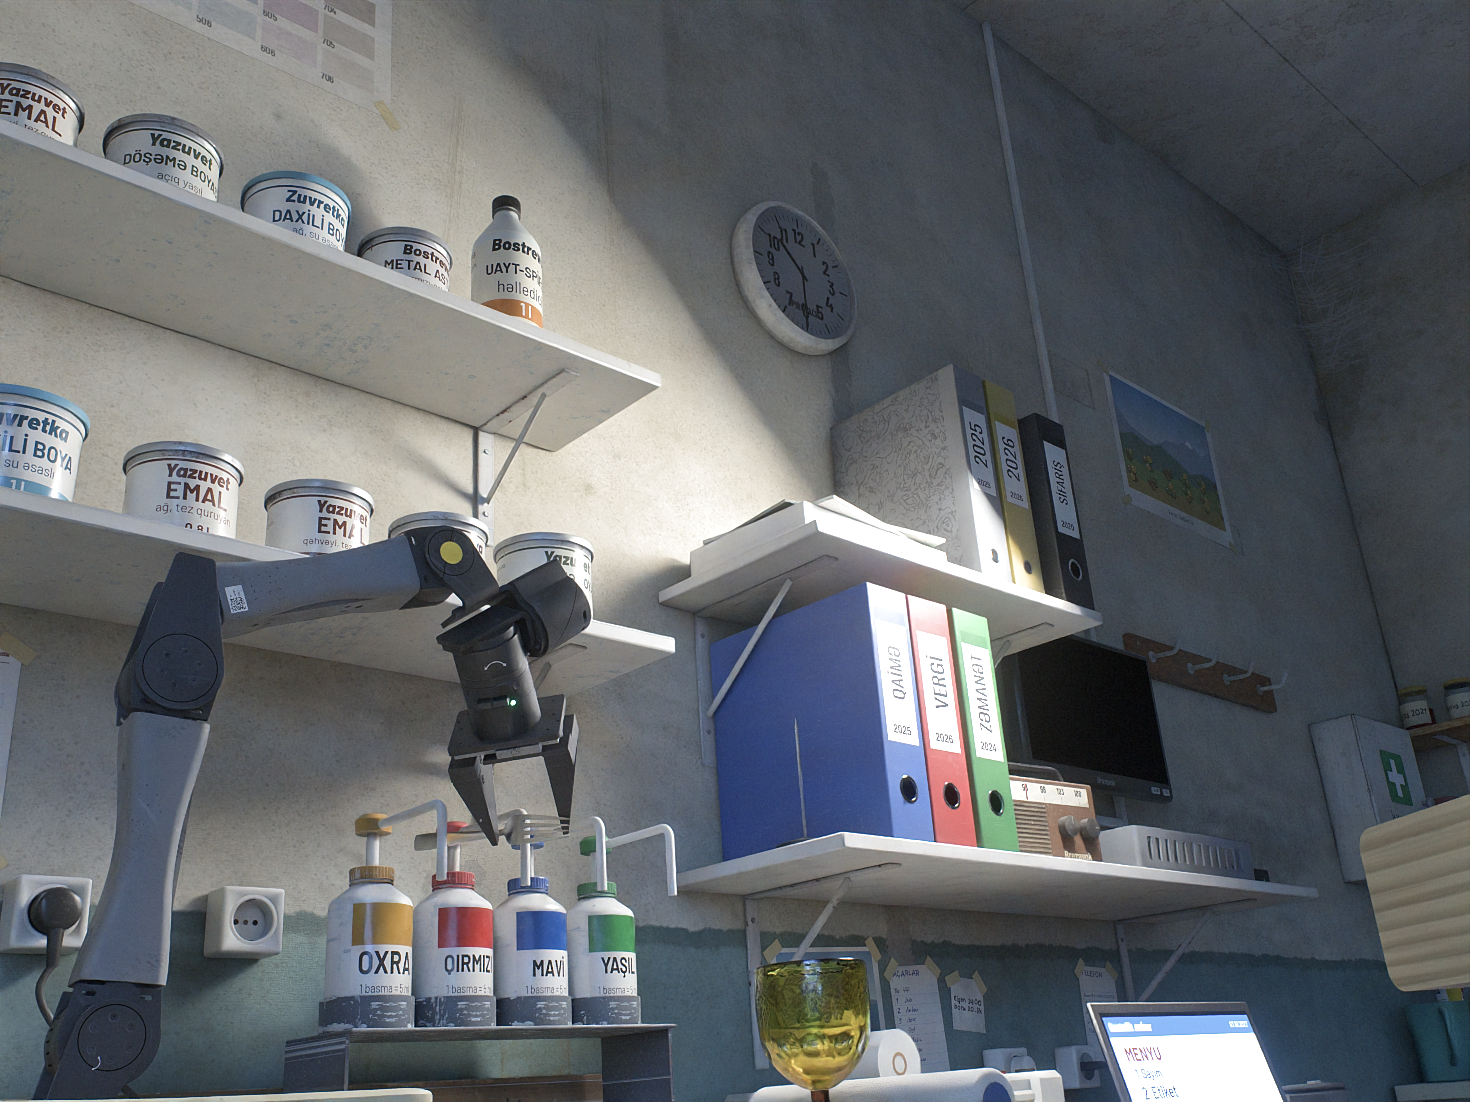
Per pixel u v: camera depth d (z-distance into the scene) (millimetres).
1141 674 2508
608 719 1724
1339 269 3969
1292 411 3728
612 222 2033
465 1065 1440
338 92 1746
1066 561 2048
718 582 1784
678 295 2085
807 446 2186
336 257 1383
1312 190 3826
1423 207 3823
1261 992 2622
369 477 1592
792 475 2136
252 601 1086
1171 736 2698
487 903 1350
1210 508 3162
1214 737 2820
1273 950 2706
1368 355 3851
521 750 1222
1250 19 3190
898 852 1564
